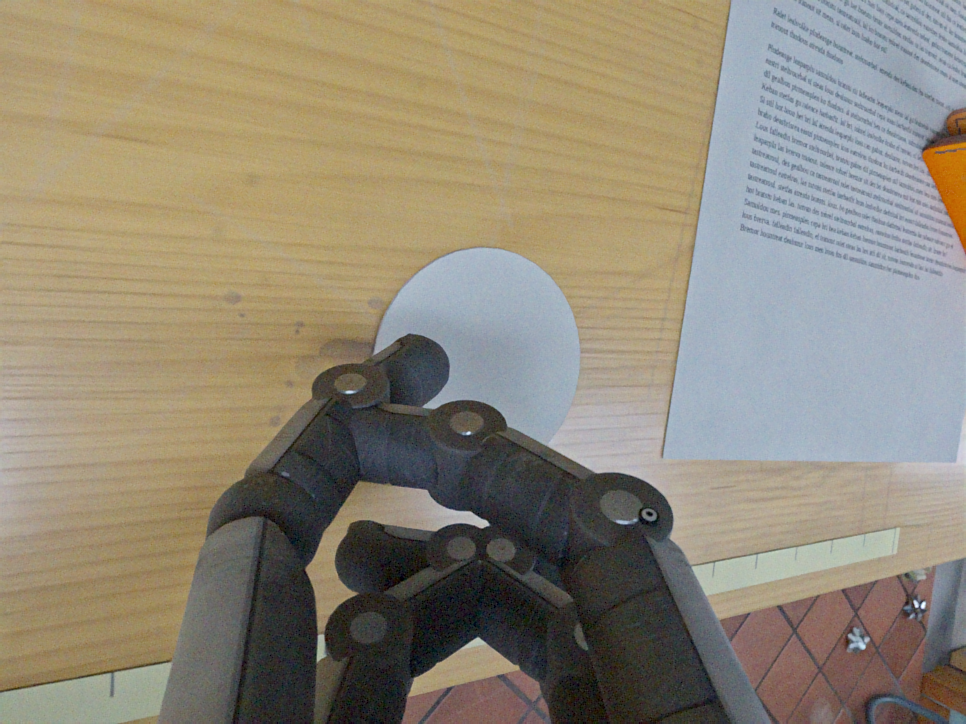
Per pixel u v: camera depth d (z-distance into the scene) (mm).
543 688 132
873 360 284
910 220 287
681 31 212
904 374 298
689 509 239
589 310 206
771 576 266
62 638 144
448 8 172
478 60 178
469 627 135
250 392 158
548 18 187
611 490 111
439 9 171
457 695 1235
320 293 164
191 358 151
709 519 245
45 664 143
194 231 149
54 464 140
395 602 132
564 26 190
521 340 194
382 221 170
